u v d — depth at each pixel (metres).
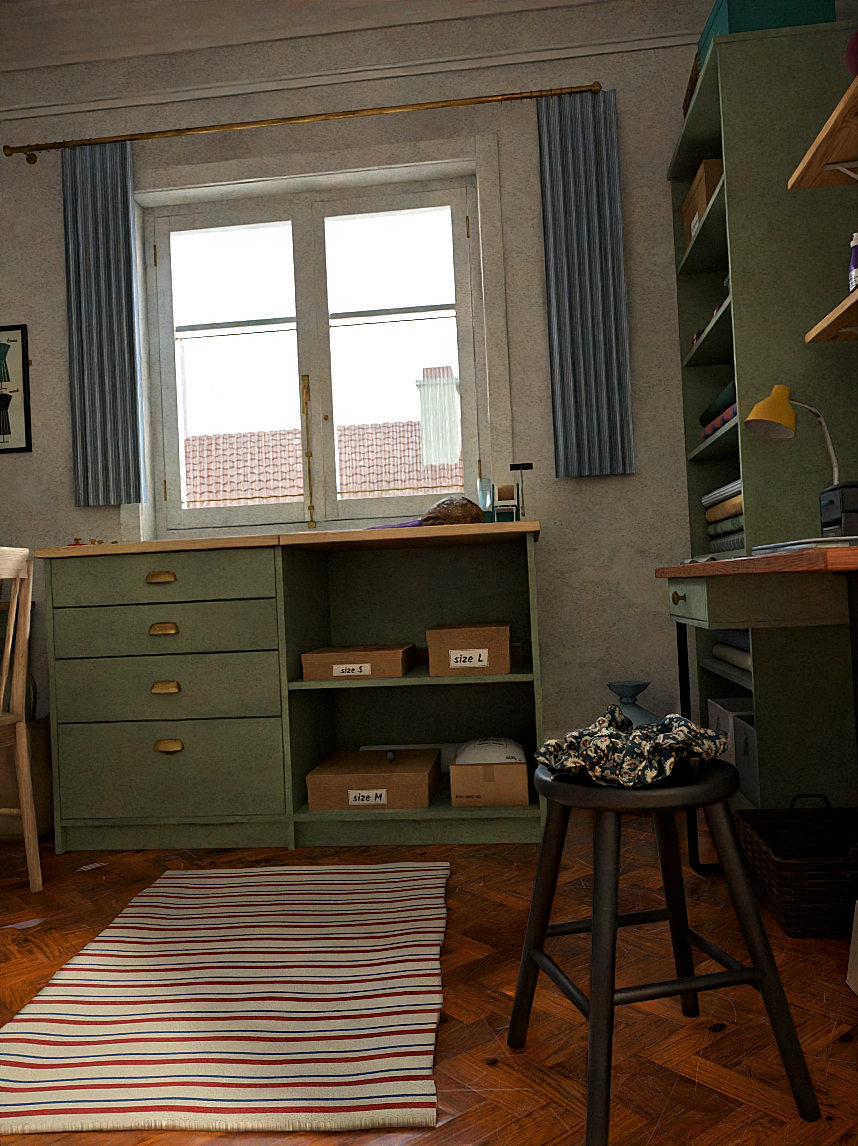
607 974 1.172
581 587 3.181
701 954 1.741
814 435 2.312
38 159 3.431
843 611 1.705
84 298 3.314
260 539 2.592
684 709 2.211
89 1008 1.616
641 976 1.658
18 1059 1.443
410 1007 1.553
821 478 2.309
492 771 2.569
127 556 2.657
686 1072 1.330
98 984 1.714
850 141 1.986
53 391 3.410
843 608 1.705
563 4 3.206
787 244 2.327
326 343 3.413
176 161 3.370
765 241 2.333
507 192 3.231
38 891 2.318
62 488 3.400
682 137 2.848
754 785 2.455
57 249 3.417
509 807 2.552
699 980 1.206
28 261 3.429
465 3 3.228
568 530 3.189
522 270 3.221
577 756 1.247
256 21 3.309
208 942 1.904
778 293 2.328
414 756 2.845
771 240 2.332
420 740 3.157
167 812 2.631
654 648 3.150
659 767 1.231
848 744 2.291
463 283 3.359
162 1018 1.568
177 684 2.625
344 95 3.303
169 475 3.473
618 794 1.196
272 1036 1.485
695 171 3.092
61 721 2.671
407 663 2.737
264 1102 1.283
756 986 1.253
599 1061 1.150
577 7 3.214
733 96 2.348
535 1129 1.209
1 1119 1.272
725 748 1.337
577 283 3.109
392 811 2.571
